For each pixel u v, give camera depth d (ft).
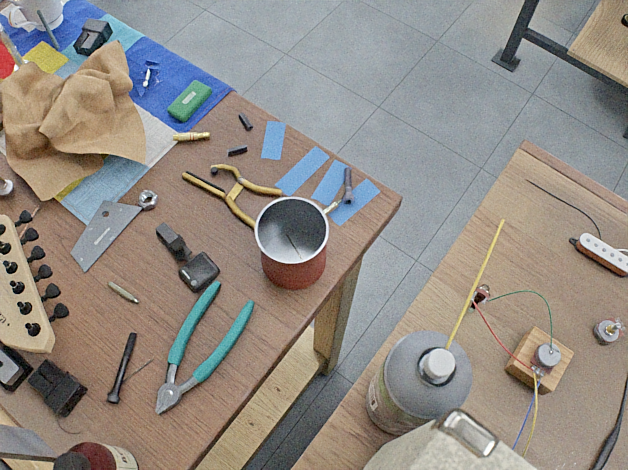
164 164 2.163
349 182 2.094
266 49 6.271
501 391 1.716
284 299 1.920
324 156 2.181
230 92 2.325
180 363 1.816
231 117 2.266
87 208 2.069
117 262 1.975
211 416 1.740
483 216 1.996
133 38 2.454
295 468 1.612
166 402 1.721
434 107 5.912
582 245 1.899
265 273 1.948
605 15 5.784
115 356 1.822
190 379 1.760
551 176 2.076
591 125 5.845
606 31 5.668
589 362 1.755
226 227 2.041
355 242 2.018
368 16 6.530
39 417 1.724
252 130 2.237
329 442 1.647
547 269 1.904
